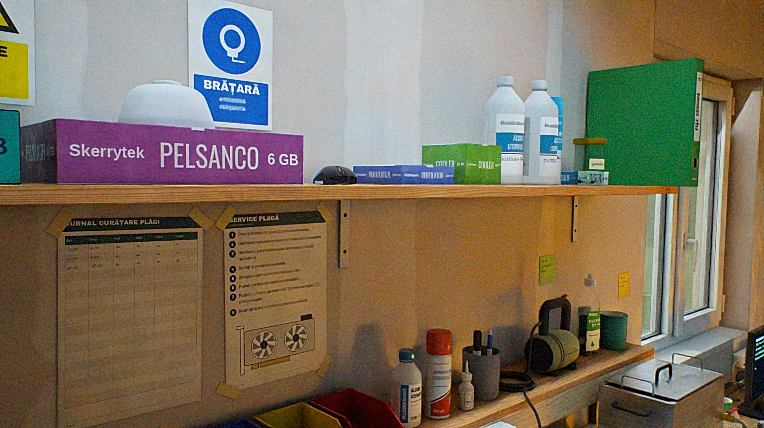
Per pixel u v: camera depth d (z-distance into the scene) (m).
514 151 1.279
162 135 0.693
